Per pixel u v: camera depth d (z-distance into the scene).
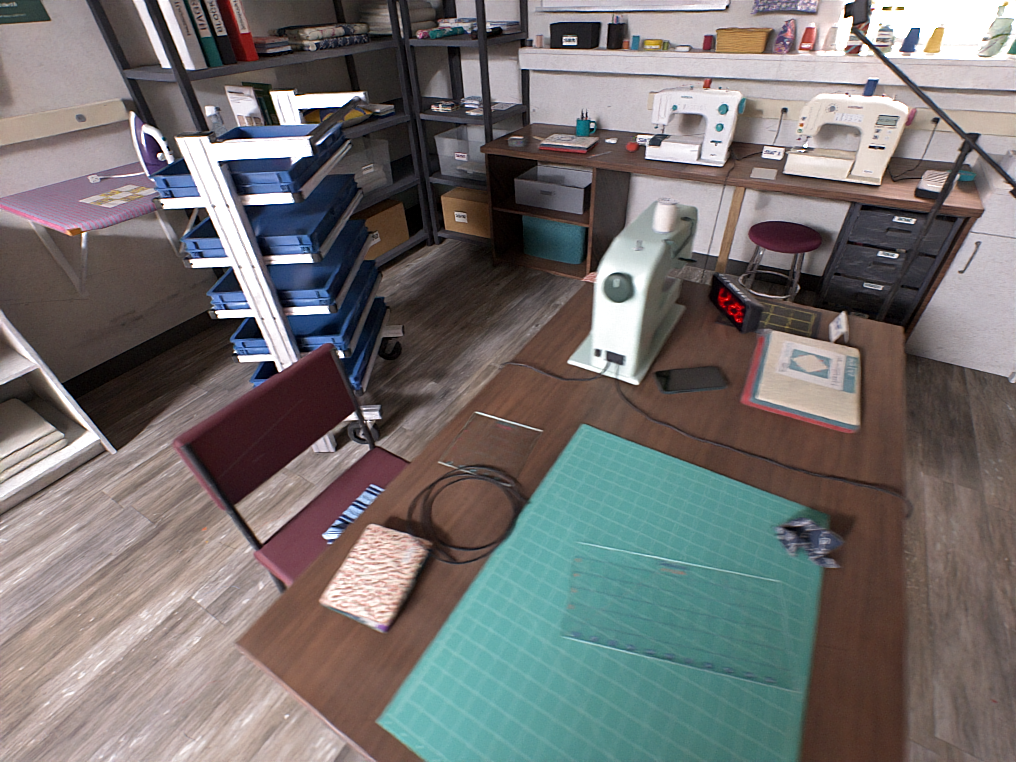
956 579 1.506
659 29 2.538
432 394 2.270
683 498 0.862
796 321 1.278
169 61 1.901
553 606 0.722
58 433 1.917
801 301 2.785
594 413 1.041
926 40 2.136
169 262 2.509
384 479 1.298
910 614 1.431
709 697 0.624
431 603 0.735
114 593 1.568
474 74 3.190
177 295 2.590
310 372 1.154
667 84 2.658
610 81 2.796
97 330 2.330
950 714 1.238
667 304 1.234
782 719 0.603
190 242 1.479
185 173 1.492
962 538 1.612
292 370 1.120
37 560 1.670
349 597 0.725
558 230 3.023
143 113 2.198
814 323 1.268
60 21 1.916
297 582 0.768
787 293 2.654
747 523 0.818
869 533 0.799
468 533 0.826
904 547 0.779
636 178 3.028
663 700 0.624
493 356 2.482
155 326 2.544
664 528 0.816
